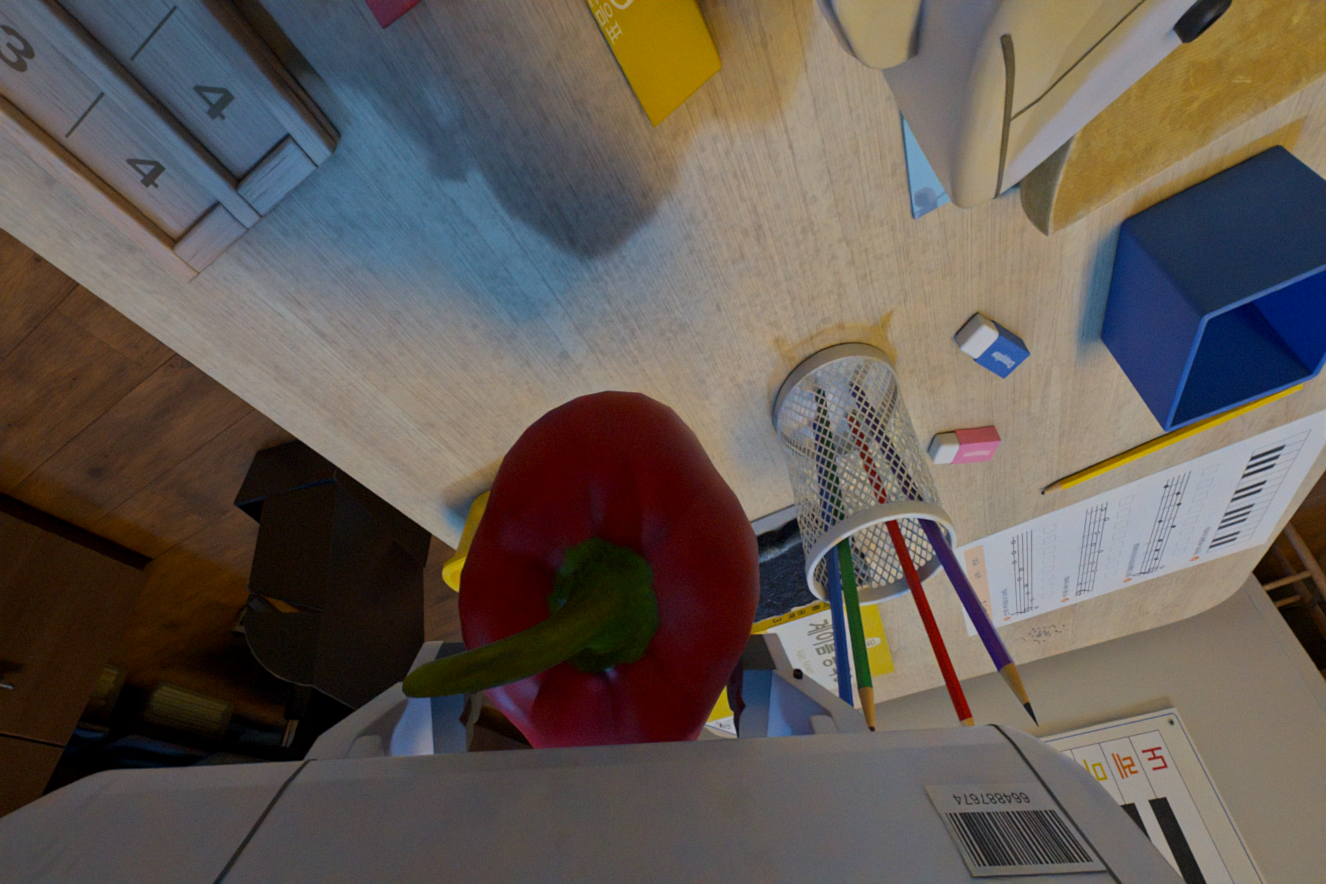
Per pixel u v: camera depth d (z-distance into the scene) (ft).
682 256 0.877
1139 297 0.910
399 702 0.394
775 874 0.266
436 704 0.425
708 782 0.311
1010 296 0.990
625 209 0.815
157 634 5.431
